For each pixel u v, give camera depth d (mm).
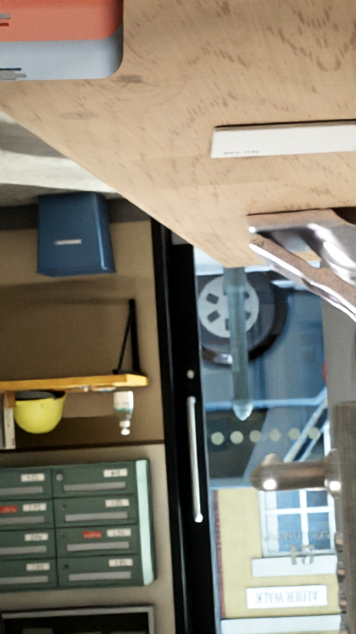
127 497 6054
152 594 6329
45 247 6097
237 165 512
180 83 389
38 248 6104
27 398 6066
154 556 6294
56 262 6086
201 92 400
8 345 6377
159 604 6326
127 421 6139
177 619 6316
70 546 6098
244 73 382
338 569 931
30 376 6369
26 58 196
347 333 1185
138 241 6299
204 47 354
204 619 6453
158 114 424
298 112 432
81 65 201
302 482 938
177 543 6309
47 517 6096
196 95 403
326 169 530
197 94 402
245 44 354
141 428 6317
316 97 414
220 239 704
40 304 6356
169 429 6301
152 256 6294
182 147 474
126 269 6308
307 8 327
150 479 6300
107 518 6077
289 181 551
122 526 6060
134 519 6053
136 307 6307
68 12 176
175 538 6309
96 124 433
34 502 6100
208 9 323
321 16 334
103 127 438
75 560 6086
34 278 6356
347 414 914
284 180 548
